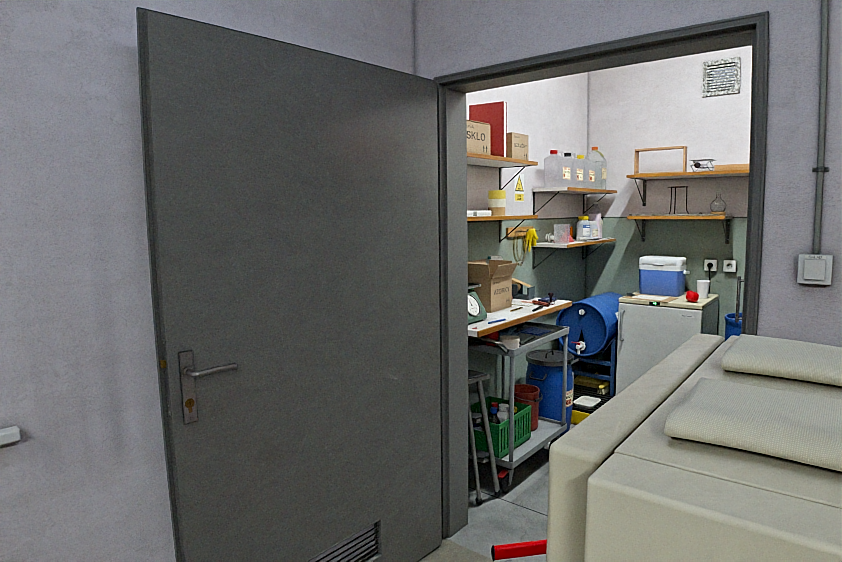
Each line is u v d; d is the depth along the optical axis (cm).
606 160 430.9
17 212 121.6
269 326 163.1
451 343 232.4
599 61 180.6
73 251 131.6
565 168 365.2
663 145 401.5
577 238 390.2
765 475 30.1
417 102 205.2
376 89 189.1
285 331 167.5
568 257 423.5
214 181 146.9
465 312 239.1
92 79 132.1
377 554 206.2
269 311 162.7
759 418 33.4
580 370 443.3
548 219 393.1
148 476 149.4
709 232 386.9
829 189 139.2
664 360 55.2
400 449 210.8
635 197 419.0
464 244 235.3
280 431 168.3
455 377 236.3
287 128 163.1
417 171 207.8
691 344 61.5
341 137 179.0
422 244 212.7
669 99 395.2
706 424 33.7
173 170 138.2
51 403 129.4
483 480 293.6
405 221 204.6
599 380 414.6
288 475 171.6
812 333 144.9
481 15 202.9
